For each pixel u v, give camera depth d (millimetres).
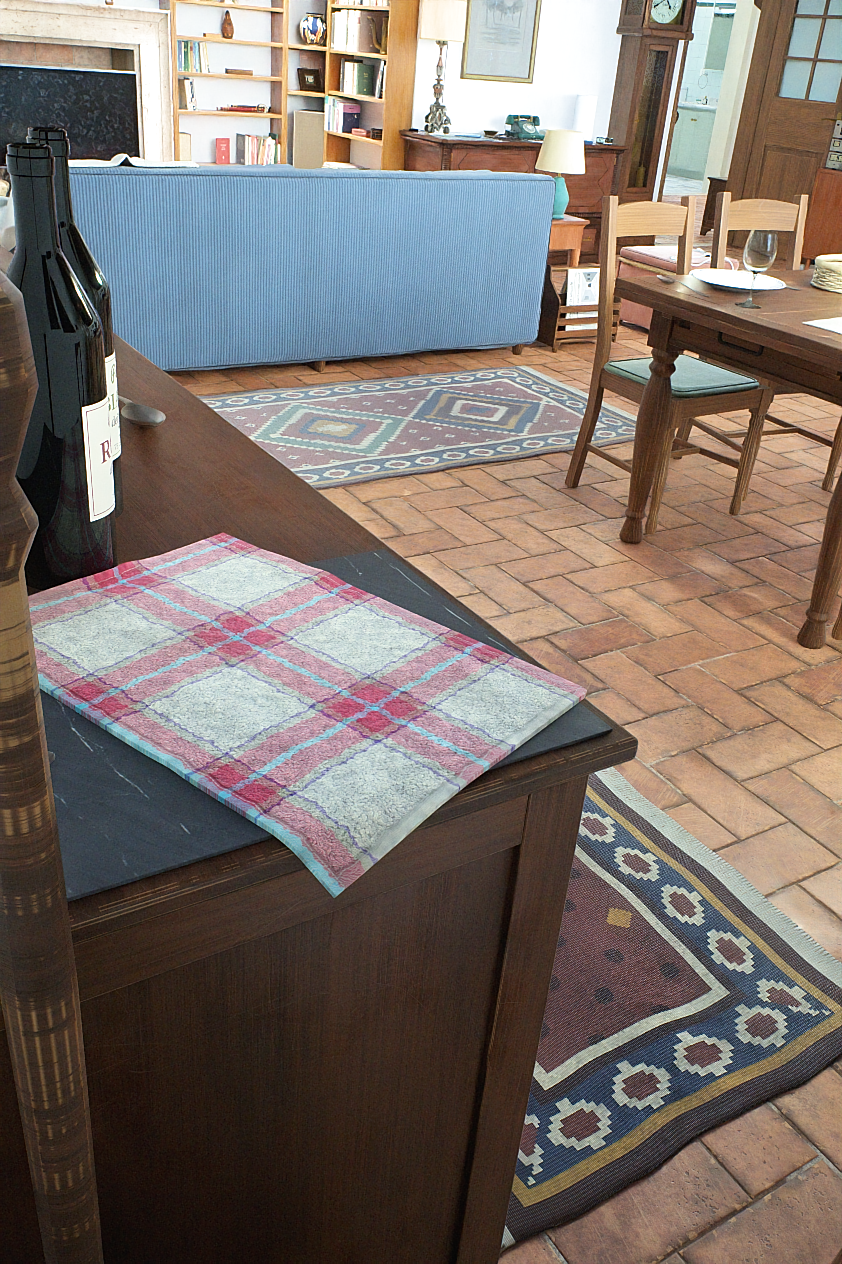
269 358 4492
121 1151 645
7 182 6937
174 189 3984
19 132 6815
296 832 574
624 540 3314
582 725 692
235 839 569
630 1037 1634
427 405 4379
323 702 684
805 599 3059
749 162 8656
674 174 14211
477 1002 776
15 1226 626
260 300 4353
